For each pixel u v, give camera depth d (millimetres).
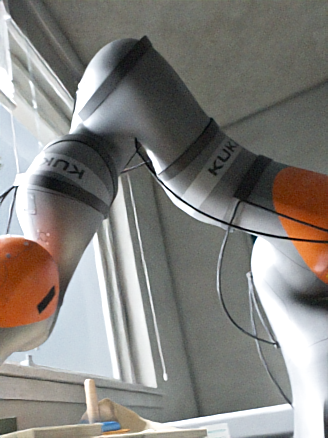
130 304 2107
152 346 2058
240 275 2562
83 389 1316
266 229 703
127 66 654
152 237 2587
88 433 643
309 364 676
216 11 2070
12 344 583
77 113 735
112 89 672
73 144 653
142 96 666
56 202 625
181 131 690
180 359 2444
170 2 1993
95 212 652
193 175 713
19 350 658
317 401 656
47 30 1717
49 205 629
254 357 2432
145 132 698
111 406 977
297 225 674
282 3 2104
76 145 651
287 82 2544
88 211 641
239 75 2434
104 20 2019
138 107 676
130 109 681
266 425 1102
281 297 759
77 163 637
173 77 681
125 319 2097
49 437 577
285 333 736
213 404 2475
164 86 669
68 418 1221
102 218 682
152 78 663
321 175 693
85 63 2209
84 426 636
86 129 748
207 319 2591
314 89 2610
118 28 2064
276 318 763
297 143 2584
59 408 1193
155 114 676
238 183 702
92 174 644
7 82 1354
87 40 2096
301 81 2556
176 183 732
